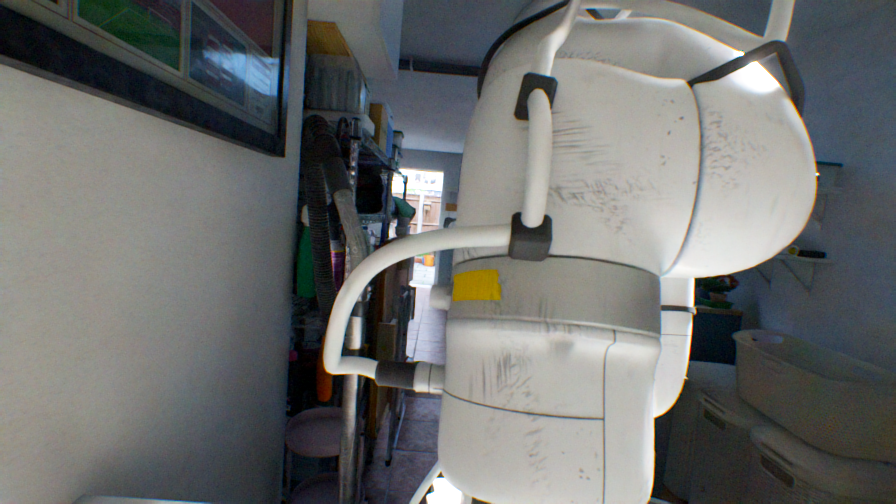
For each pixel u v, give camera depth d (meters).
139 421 0.582
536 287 0.122
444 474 0.139
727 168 0.123
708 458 1.735
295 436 1.048
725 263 0.138
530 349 0.128
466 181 0.151
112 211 0.502
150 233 0.571
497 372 0.131
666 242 0.135
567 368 0.127
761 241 0.130
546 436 0.123
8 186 0.380
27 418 0.417
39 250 0.414
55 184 0.425
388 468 2.040
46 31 0.367
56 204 0.428
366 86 1.577
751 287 2.349
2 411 0.392
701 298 2.488
